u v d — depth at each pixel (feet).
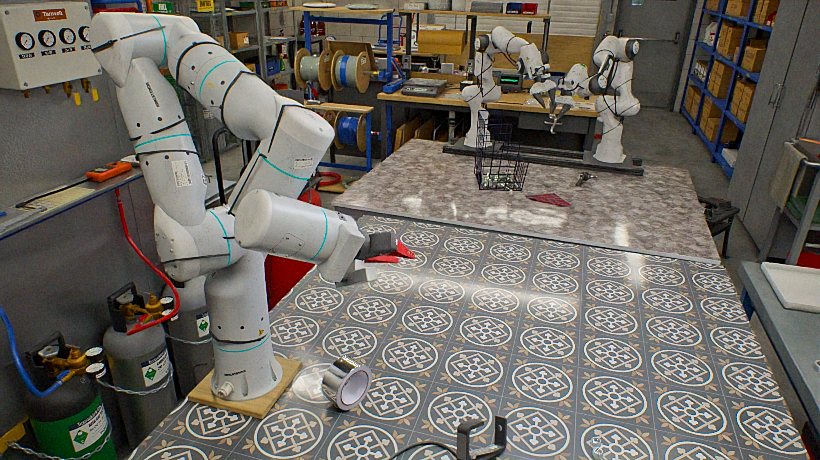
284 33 26.244
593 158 11.425
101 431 6.129
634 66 27.124
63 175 6.036
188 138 3.493
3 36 4.972
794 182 10.504
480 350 4.688
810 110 11.234
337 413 3.983
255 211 2.822
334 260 3.070
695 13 25.120
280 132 2.951
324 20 15.383
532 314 5.204
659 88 27.211
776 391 4.307
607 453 3.707
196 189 3.458
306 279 5.693
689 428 3.931
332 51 17.161
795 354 4.654
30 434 6.076
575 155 11.869
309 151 2.991
